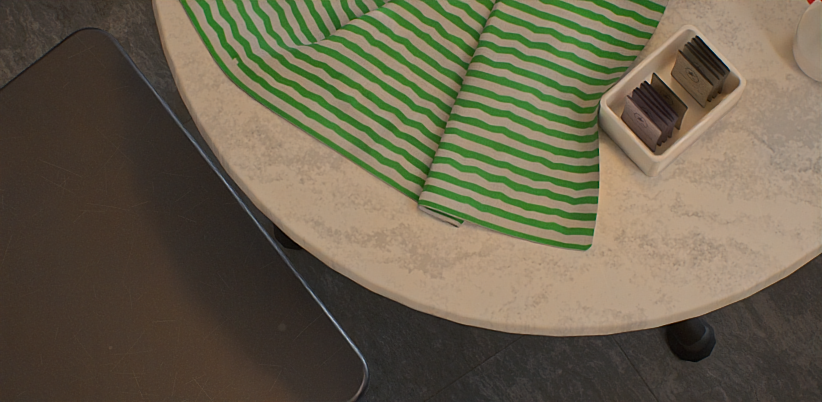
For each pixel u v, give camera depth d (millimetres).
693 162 1703
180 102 2500
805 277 2441
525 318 1675
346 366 1962
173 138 2015
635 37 1721
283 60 1704
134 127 2018
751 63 1722
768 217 1692
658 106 1652
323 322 1972
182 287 1981
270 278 1982
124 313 1976
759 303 2434
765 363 2418
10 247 1992
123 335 1971
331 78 1711
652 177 1701
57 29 2523
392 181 1701
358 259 1688
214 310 1975
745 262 1683
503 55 1707
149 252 1989
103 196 2003
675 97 1650
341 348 1966
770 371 2416
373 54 1715
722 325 2429
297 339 1968
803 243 1687
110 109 2023
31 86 2029
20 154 2013
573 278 1682
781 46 1726
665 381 2414
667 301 1677
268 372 1961
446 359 2423
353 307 2439
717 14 1733
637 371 2417
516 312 1676
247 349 1966
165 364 1964
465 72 1721
